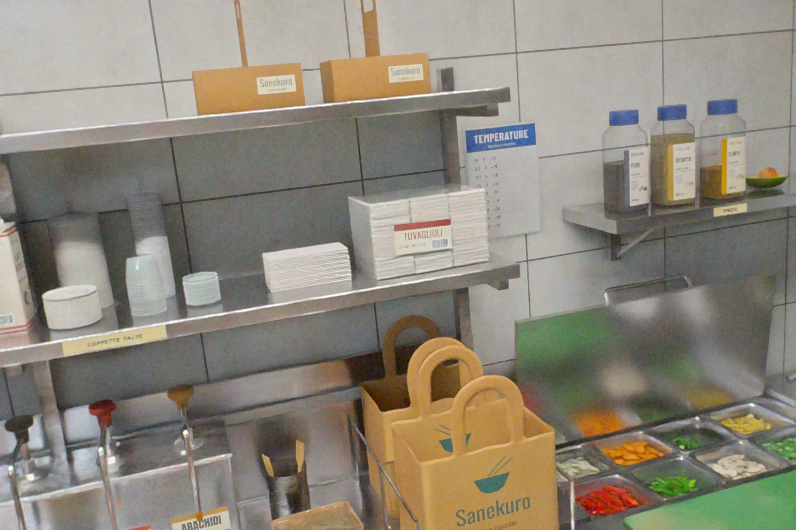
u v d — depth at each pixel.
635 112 1.715
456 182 1.737
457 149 1.722
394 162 1.747
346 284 1.504
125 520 1.481
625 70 1.880
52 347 1.303
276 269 1.485
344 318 1.782
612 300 1.997
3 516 1.410
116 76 1.536
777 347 2.198
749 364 2.065
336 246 1.553
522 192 1.851
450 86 1.689
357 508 1.695
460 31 1.734
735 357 2.042
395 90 1.481
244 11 1.586
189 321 1.365
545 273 1.921
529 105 1.821
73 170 1.546
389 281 1.497
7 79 1.479
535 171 1.851
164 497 1.496
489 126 1.793
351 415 1.803
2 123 1.491
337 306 1.444
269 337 1.736
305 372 1.748
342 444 1.811
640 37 1.875
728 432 1.965
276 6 1.604
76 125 1.532
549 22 1.795
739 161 1.784
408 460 1.428
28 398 1.604
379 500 1.719
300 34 1.629
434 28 1.715
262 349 1.737
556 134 1.856
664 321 1.929
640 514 1.583
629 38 1.867
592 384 1.917
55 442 1.579
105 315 1.438
